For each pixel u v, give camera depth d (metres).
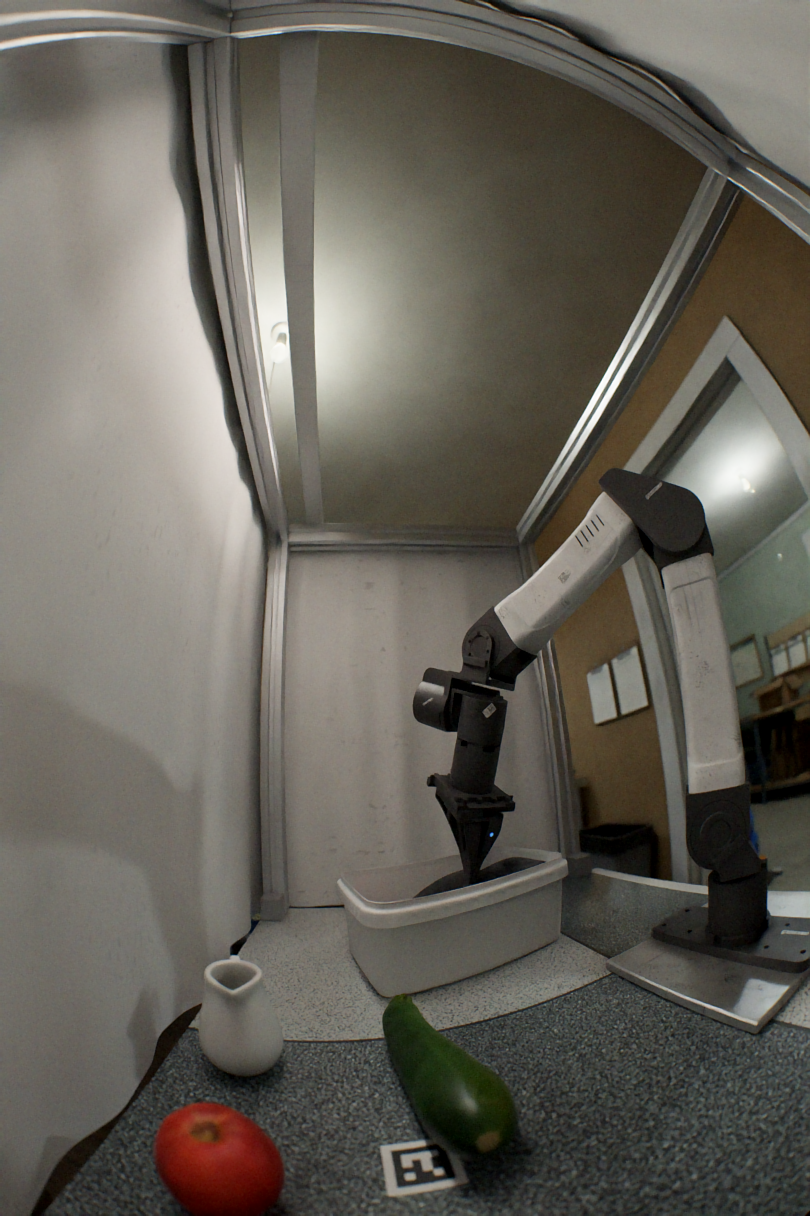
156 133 0.151
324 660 0.779
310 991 0.295
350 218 1.047
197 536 0.404
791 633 2.663
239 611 0.589
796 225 0.124
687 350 1.128
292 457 2.118
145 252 0.200
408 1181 0.070
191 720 0.357
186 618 0.371
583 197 0.909
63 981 0.101
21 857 0.110
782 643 2.784
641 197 0.841
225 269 0.332
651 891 0.395
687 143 0.163
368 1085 0.156
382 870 0.469
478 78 0.590
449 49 0.510
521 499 2.565
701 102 0.109
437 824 0.681
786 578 2.761
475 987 0.286
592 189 0.872
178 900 0.269
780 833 1.582
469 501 2.572
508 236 1.099
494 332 1.489
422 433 2.029
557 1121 0.094
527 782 0.717
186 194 0.237
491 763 0.427
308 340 0.464
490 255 1.176
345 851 0.642
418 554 0.892
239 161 0.240
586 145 0.728
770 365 0.744
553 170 0.842
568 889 0.521
